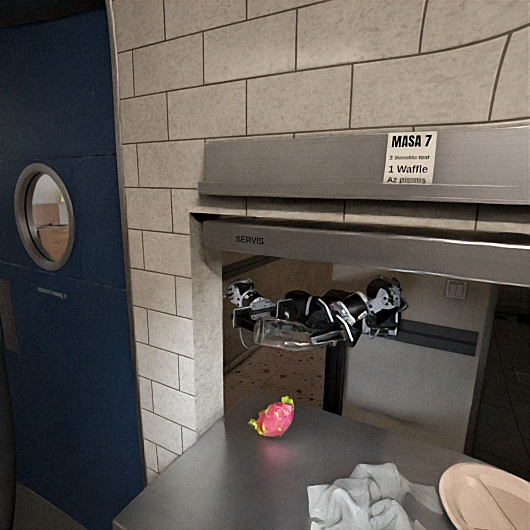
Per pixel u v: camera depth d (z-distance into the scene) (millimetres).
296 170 631
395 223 574
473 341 1644
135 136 817
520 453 2232
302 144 617
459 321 1665
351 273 1881
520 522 715
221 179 713
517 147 471
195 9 680
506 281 503
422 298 1730
